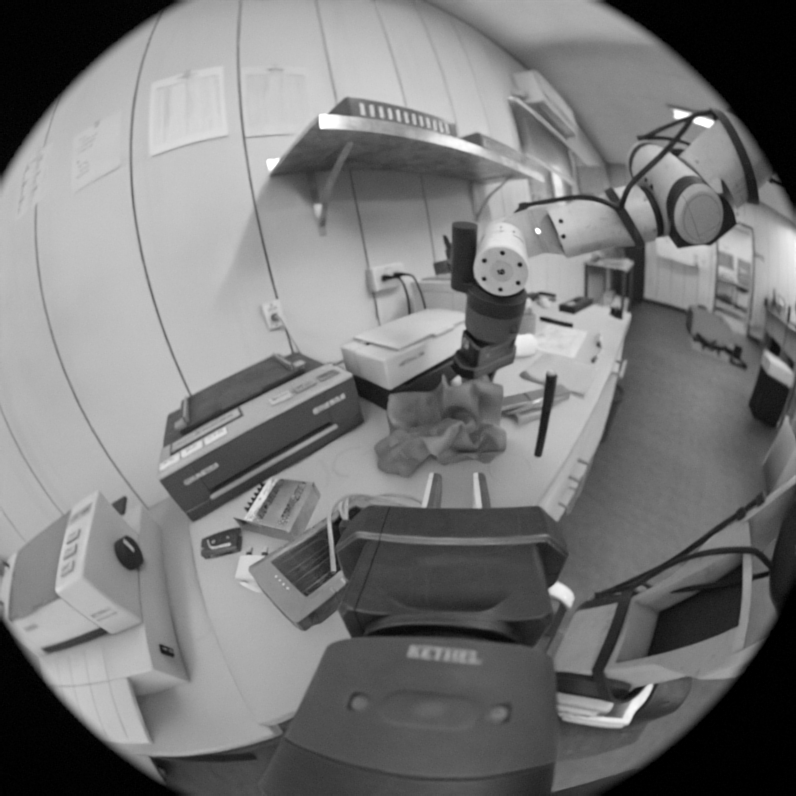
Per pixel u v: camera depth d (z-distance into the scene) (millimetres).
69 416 347
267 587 191
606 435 1287
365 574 99
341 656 57
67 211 193
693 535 583
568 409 430
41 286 211
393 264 804
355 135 394
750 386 1020
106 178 237
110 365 414
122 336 420
